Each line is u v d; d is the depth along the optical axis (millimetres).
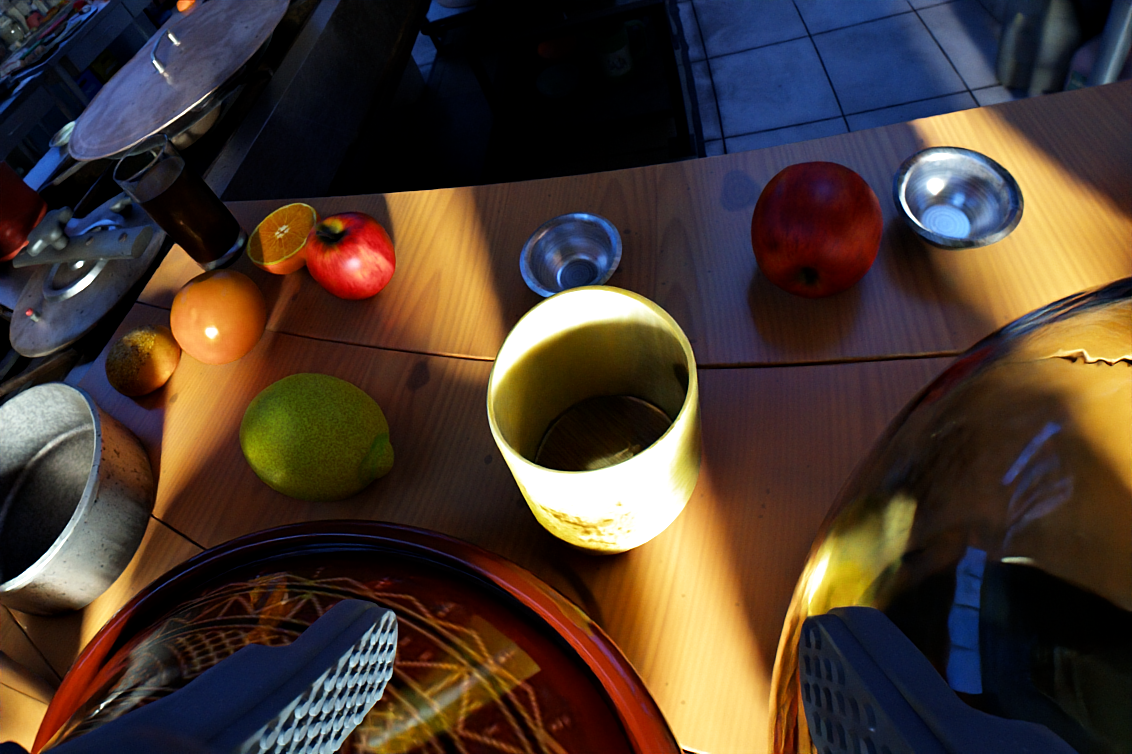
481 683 101
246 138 823
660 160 1107
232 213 590
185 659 134
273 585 180
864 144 175
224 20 1109
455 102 1699
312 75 918
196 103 876
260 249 459
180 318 391
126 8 3015
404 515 230
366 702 54
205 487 321
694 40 1267
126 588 276
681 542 130
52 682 228
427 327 325
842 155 184
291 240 442
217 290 392
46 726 163
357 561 184
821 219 142
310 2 1222
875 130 172
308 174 864
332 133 925
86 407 412
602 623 125
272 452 252
